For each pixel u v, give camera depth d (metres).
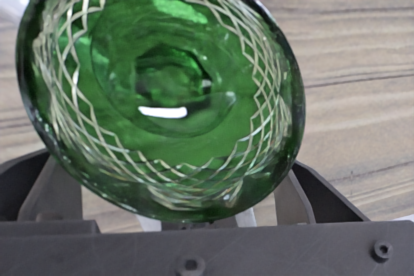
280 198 0.134
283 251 0.071
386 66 0.430
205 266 0.064
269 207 0.504
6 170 0.093
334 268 0.073
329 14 0.367
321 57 0.393
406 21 0.403
